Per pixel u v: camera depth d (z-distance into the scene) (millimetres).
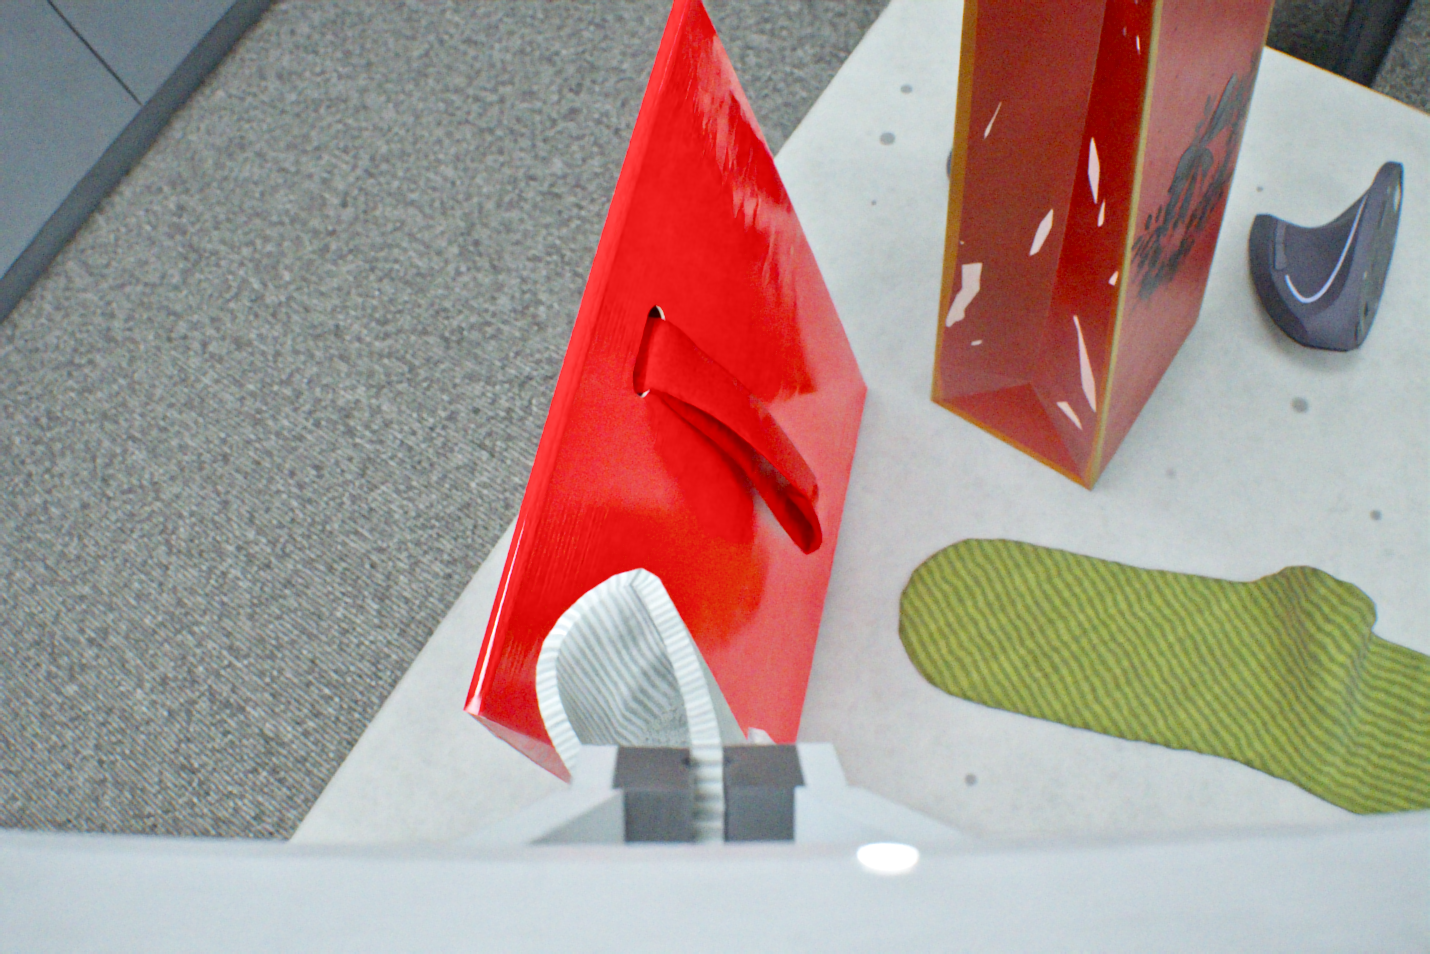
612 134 1697
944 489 636
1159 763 565
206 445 1631
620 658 219
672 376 392
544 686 200
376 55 1845
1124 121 385
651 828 140
